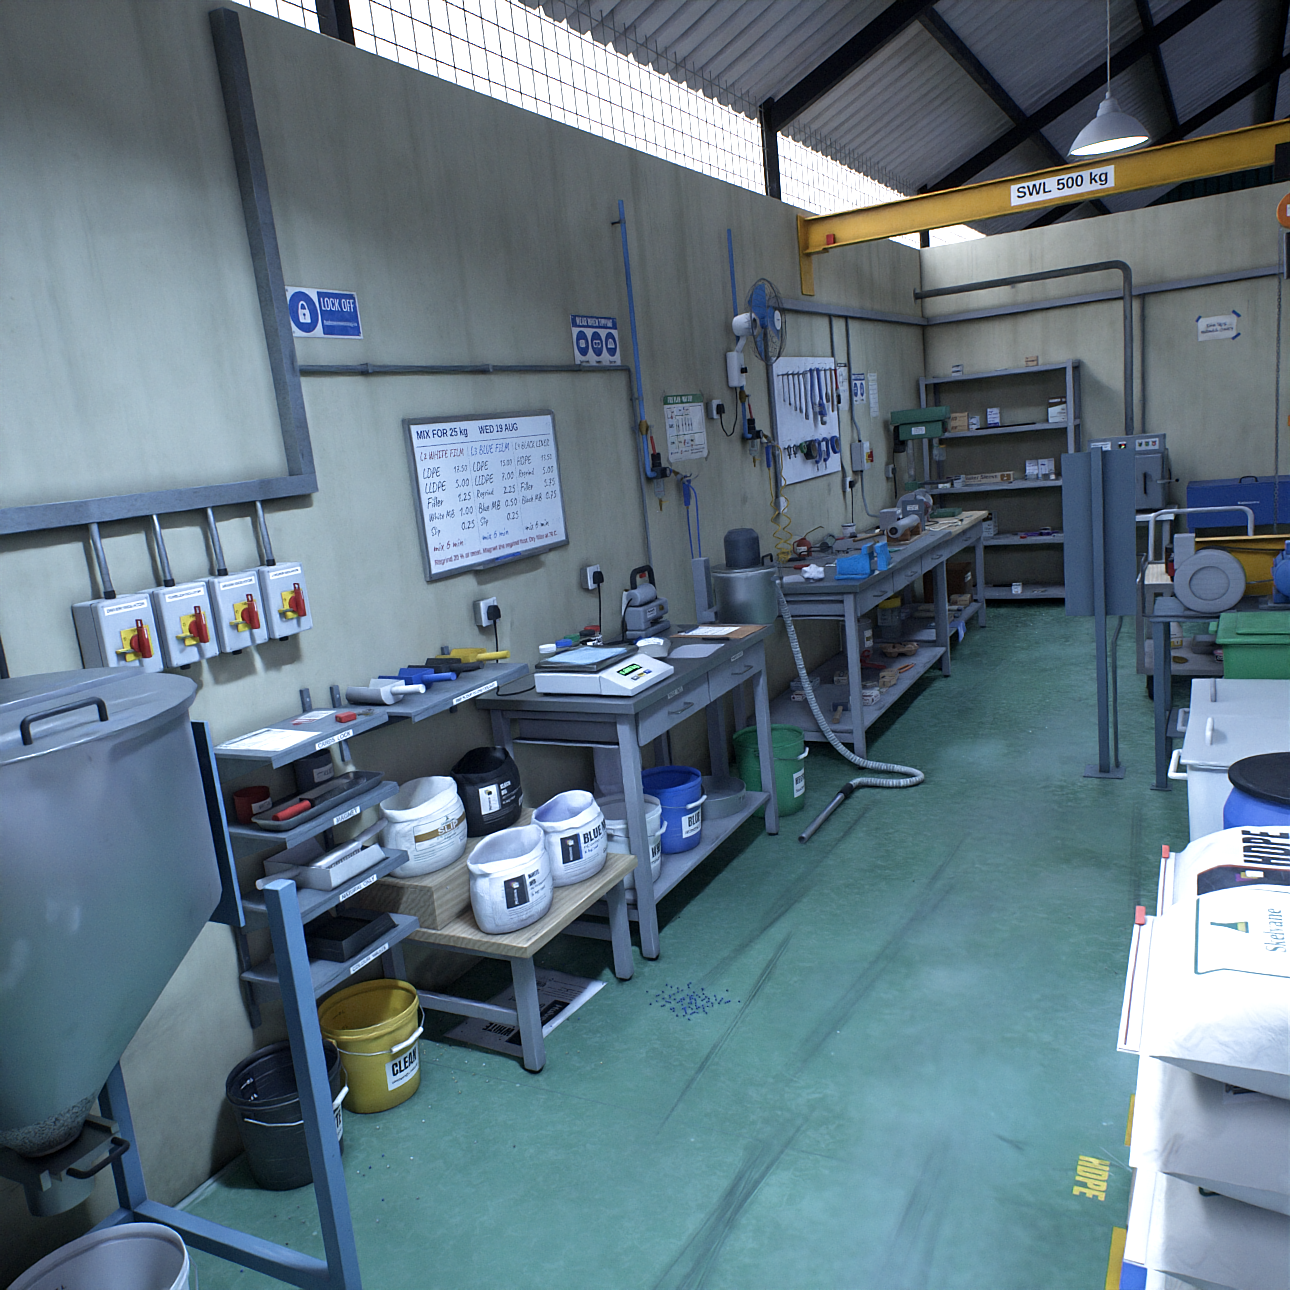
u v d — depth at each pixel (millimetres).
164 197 2611
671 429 4932
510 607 3836
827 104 6644
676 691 3654
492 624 3743
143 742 1677
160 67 2607
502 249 3799
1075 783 4734
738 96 5949
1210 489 7717
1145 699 5844
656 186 4808
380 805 3052
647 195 4735
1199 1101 1456
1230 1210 1471
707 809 4223
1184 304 8002
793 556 6159
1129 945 3353
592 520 4327
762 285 5319
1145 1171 1660
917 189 9203
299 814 2653
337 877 2750
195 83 2692
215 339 2735
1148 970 1604
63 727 1657
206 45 2722
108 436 2478
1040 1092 2705
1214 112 11481
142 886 1666
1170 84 10214
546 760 4036
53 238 2371
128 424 2522
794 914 3779
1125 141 5986
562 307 4136
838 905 3812
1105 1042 2881
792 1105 2750
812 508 6582
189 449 2666
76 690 1933
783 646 6159
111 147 2493
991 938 3477
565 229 4156
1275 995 1361
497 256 3774
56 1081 1717
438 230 3496
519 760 3884
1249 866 2047
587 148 4298
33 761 1514
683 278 5043
